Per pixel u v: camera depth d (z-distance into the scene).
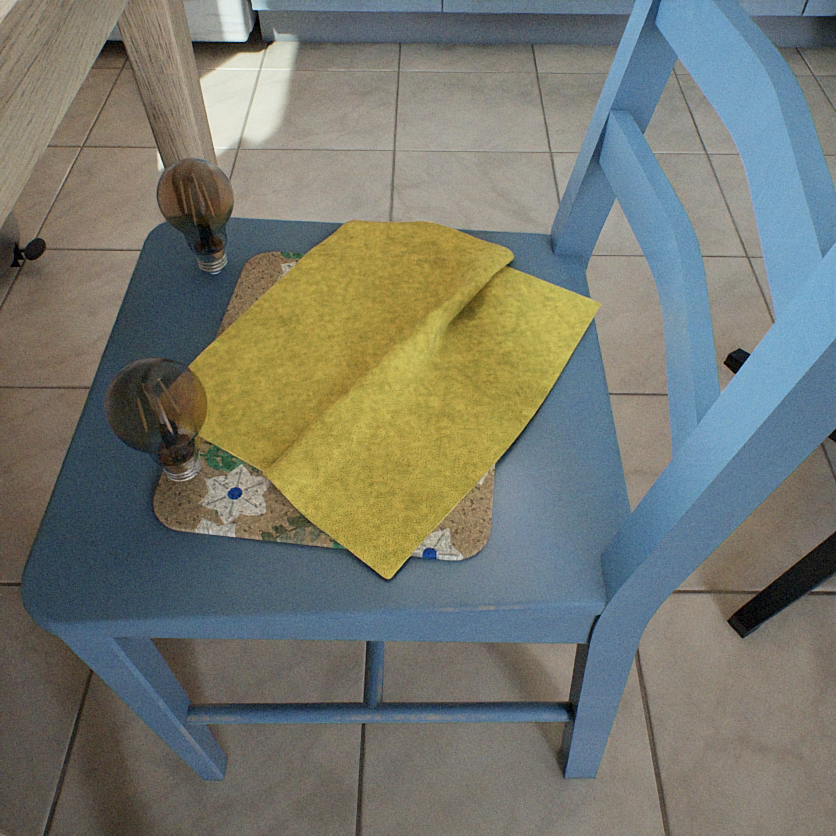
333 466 0.534
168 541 0.504
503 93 1.747
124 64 1.825
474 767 0.846
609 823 0.812
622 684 0.597
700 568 1.000
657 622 0.953
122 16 0.680
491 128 1.656
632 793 0.830
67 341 1.249
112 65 1.817
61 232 1.425
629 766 0.848
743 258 1.390
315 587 0.485
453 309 0.604
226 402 0.571
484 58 1.849
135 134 1.633
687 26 0.482
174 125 0.765
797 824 0.813
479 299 0.643
